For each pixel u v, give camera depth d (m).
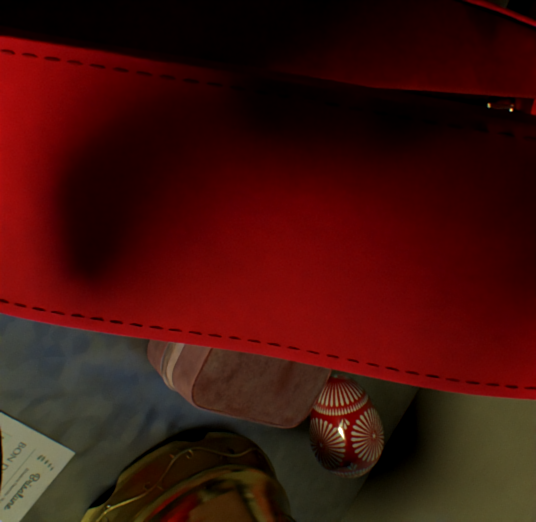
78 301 0.131
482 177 0.107
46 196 0.122
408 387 0.655
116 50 0.114
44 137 0.117
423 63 0.249
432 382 0.130
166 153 0.116
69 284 0.129
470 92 0.260
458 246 0.114
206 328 0.132
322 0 0.221
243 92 0.110
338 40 0.228
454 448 0.649
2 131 0.118
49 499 0.447
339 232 0.118
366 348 0.129
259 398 0.454
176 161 0.117
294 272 0.124
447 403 0.669
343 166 0.112
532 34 0.270
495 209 0.110
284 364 0.457
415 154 0.108
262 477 0.502
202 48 0.193
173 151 0.116
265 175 0.116
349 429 0.537
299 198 0.117
